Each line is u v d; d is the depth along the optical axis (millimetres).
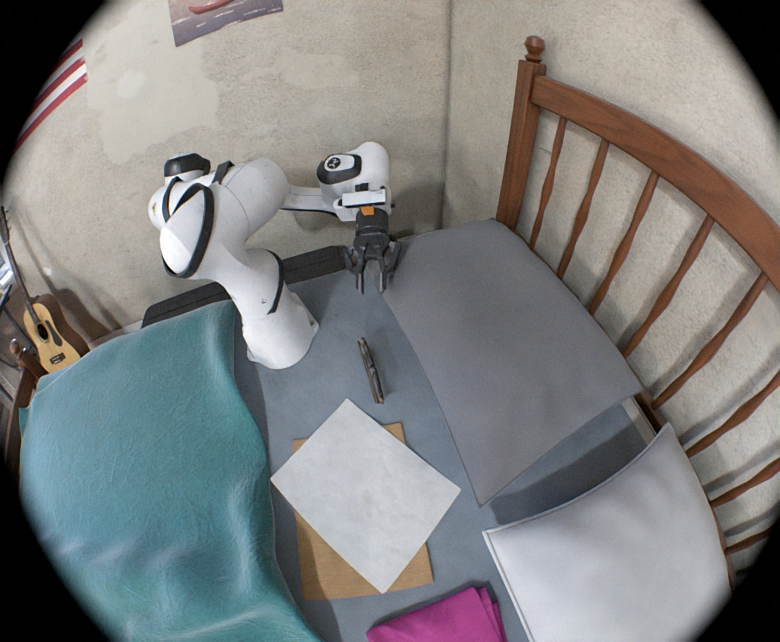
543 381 463
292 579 382
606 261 685
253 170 428
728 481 362
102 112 640
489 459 426
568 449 512
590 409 470
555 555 317
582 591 264
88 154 706
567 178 731
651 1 260
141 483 447
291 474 497
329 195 687
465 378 483
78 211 818
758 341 304
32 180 560
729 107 237
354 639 324
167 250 346
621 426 527
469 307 553
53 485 373
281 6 711
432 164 1409
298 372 641
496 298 573
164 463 483
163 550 362
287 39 814
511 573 336
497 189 1078
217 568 350
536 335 510
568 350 493
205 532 407
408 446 536
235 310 747
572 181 717
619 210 598
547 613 270
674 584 221
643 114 437
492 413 445
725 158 294
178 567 323
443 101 1192
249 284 483
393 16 867
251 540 370
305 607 353
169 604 274
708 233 356
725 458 381
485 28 776
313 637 297
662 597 215
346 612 353
